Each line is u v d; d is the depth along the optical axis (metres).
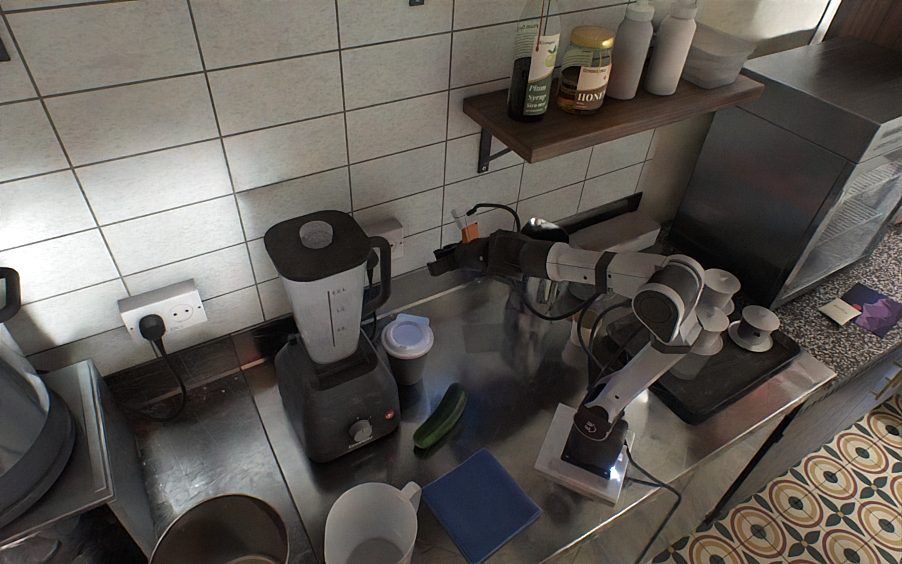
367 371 0.951
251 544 0.864
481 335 1.245
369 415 0.975
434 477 0.990
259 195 0.941
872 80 1.216
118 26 0.701
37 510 0.710
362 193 1.047
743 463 1.452
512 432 1.064
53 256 0.829
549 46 0.875
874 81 1.212
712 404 1.113
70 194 0.790
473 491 0.965
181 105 0.794
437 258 1.088
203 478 0.972
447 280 1.319
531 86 0.914
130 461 0.909
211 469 0.985
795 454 1.794
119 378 1.014
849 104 1.119
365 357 0.974
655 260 0.747
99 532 0.897
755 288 1.396
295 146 0.921
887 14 1.393
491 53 1.006
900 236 1.683
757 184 1.307
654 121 1.014
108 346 0.969
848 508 1.927
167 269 0.937
